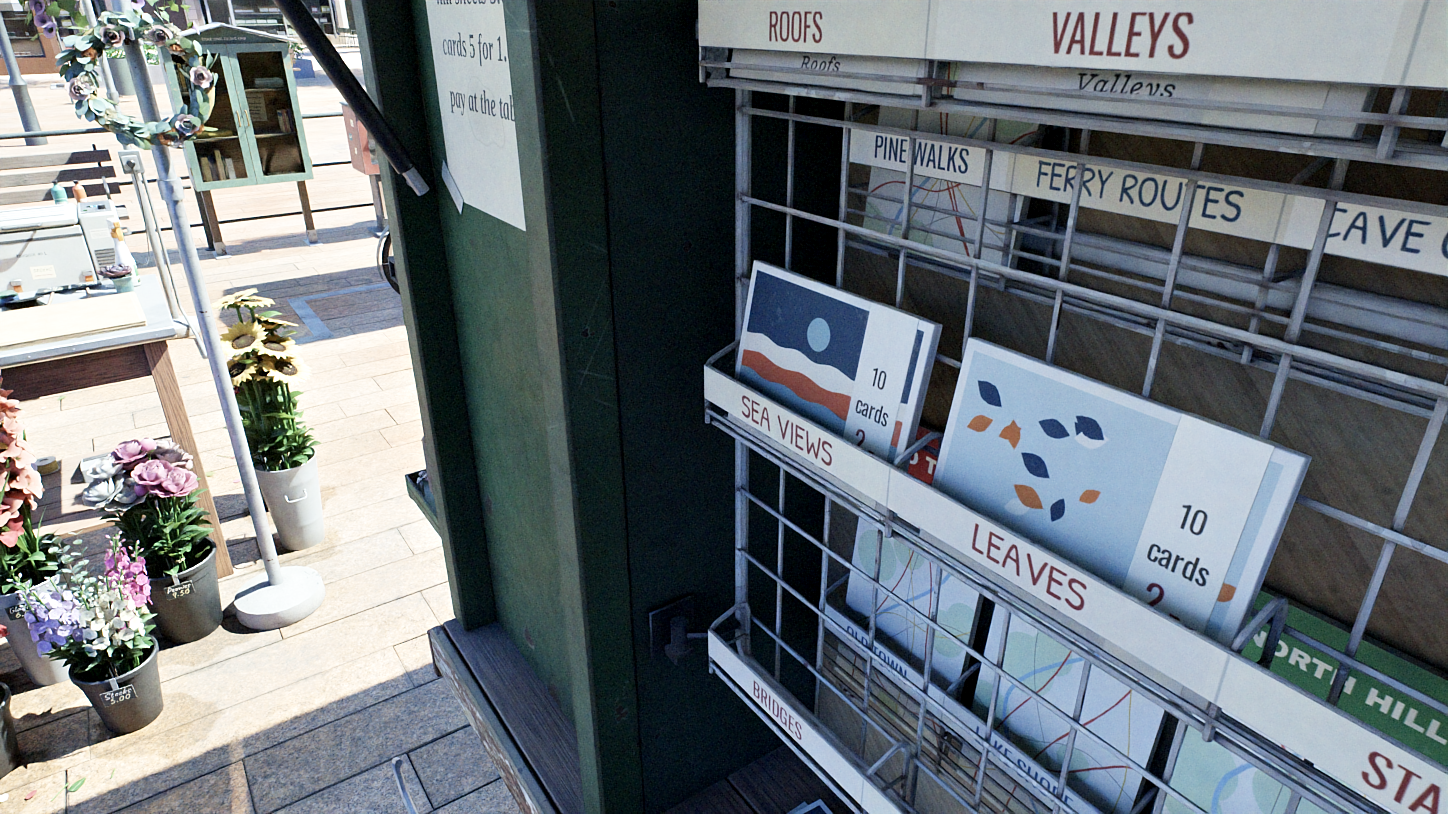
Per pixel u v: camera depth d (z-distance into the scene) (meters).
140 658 2.355
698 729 0.750
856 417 0.472
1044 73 0.324
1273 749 0.316
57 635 2.091
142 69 2.090
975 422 0.409
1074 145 0.473
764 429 0.513
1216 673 0.310
